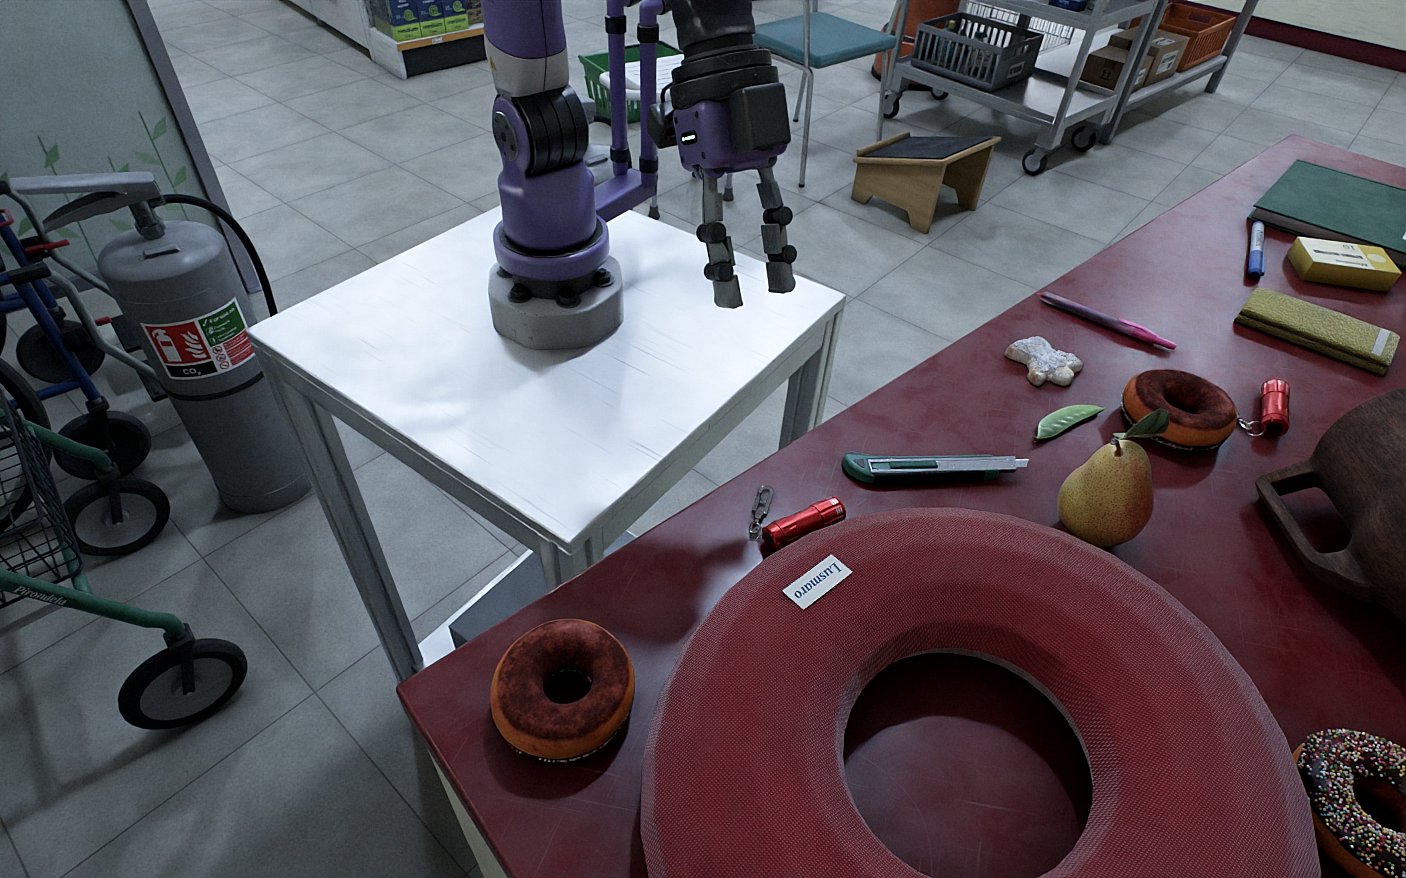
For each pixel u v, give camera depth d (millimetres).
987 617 491
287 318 859
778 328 867
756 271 953
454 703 501
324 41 4070
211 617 1536
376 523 1719
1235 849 379
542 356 820
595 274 838
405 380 786
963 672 525
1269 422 698
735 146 486
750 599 484
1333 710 511
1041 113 2926
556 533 647
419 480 1816
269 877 1202
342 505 1014
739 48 475
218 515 1725
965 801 463
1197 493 652
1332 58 4261
